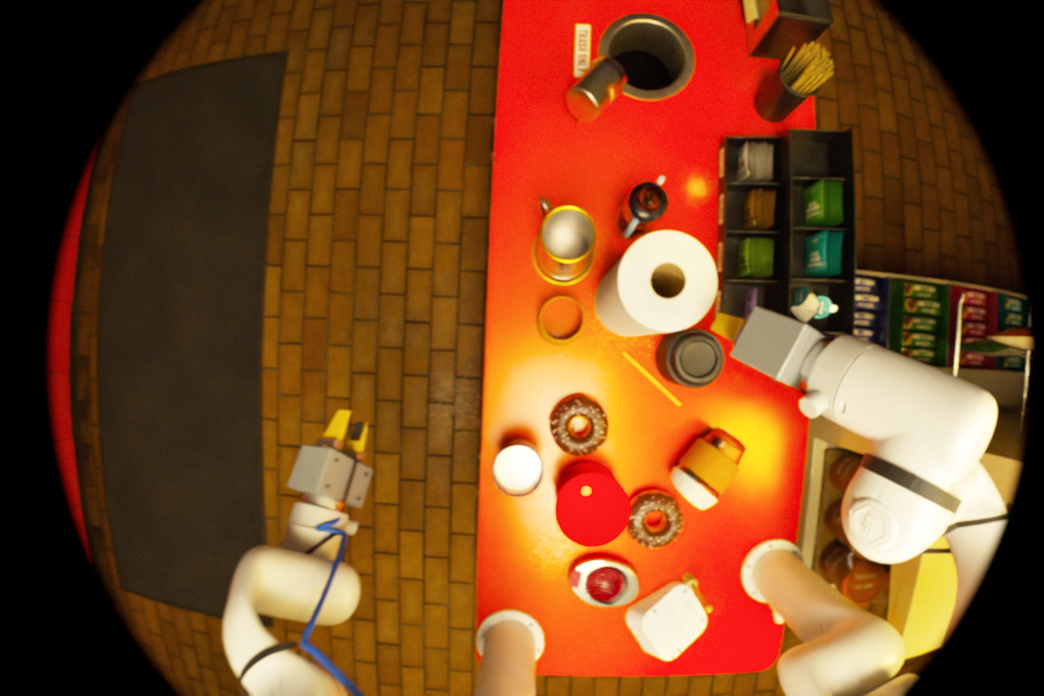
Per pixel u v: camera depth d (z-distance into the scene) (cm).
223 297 161.5
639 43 80.2
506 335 75.4
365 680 166.0
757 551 75.3
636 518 72.2
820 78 60.9
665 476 76.0
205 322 161.7
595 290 75.2
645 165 74.6
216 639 165.7
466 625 165.3
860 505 30.7
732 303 74.8
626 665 77.0
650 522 76.3
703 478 67.5
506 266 75.1
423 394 162.9
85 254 161.3
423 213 161.1
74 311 159.2
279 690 32.7
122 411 162.7
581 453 72.0
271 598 42.3
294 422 163.2
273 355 162.5
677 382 69.2
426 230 161.3
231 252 161.0
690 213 74.8
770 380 75.6
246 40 159.0
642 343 75.4
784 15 61.7
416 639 165.4
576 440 71.9
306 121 160.1
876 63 159.2
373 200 161.0
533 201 74.8
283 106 159.9
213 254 161.0
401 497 163.9
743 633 76.9
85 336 162.3
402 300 162.0
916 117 159.8
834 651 48.3
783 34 66.4
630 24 74.1
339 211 161.1
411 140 160.4
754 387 75.6
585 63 74.1
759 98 71.6
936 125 159.8
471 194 160.9
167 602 165.2
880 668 45.0
